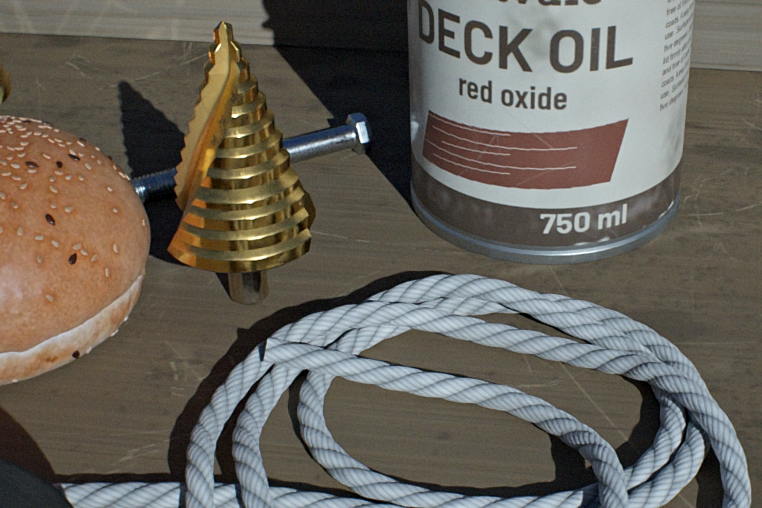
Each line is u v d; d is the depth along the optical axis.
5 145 0.420
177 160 0.538
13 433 0.399
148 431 0.401
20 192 0.407
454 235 0.484
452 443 0.397
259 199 0.421
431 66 0.460
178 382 0.420
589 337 0.433
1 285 0.394
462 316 0.434
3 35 0.639
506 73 0.442
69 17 0.632
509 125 0.451
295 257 0.431
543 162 0.456
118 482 0.382
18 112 0.572
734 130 0.560
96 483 0.371
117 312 0.428
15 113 0.572
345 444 0.396
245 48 0.626
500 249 0.476
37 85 0.594
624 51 0.441
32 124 0.438
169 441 0.397
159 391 0.416
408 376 0.410
